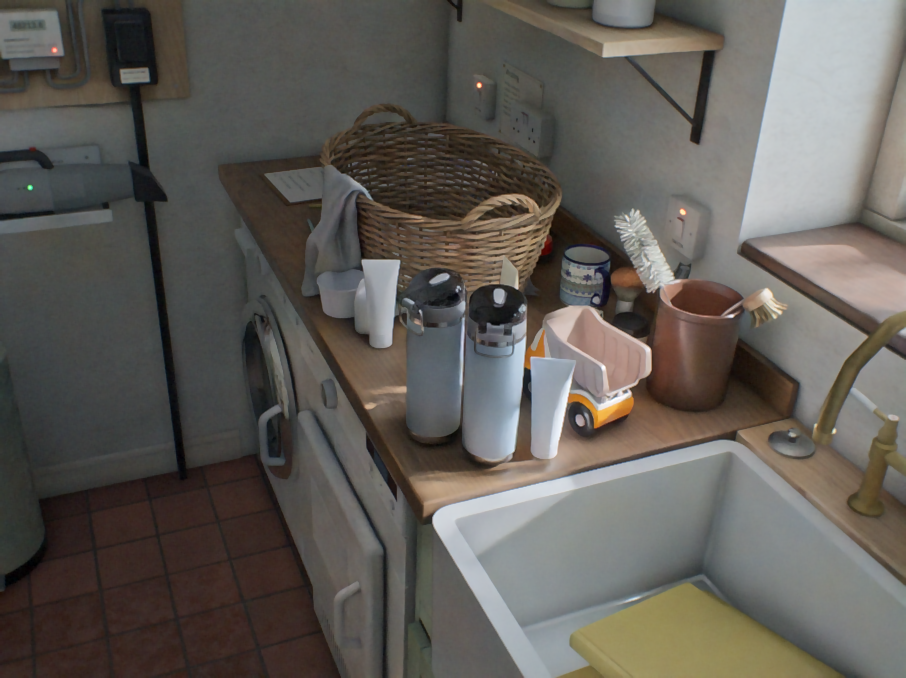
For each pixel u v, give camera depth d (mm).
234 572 2463
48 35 2092
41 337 2472
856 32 1464
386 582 1652
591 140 1946
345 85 2477
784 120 1490
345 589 1667
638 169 1806
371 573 1619
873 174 1614
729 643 1301
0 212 2156
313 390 1945
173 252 2505
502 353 1270
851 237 1586
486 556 1341
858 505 1311
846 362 1018
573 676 1334
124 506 2668
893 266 1490
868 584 1224
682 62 1633
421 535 1474
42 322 2454
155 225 2398
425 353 1325
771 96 1458
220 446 2834
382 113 2552
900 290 1416
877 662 1229
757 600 1440
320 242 1700
